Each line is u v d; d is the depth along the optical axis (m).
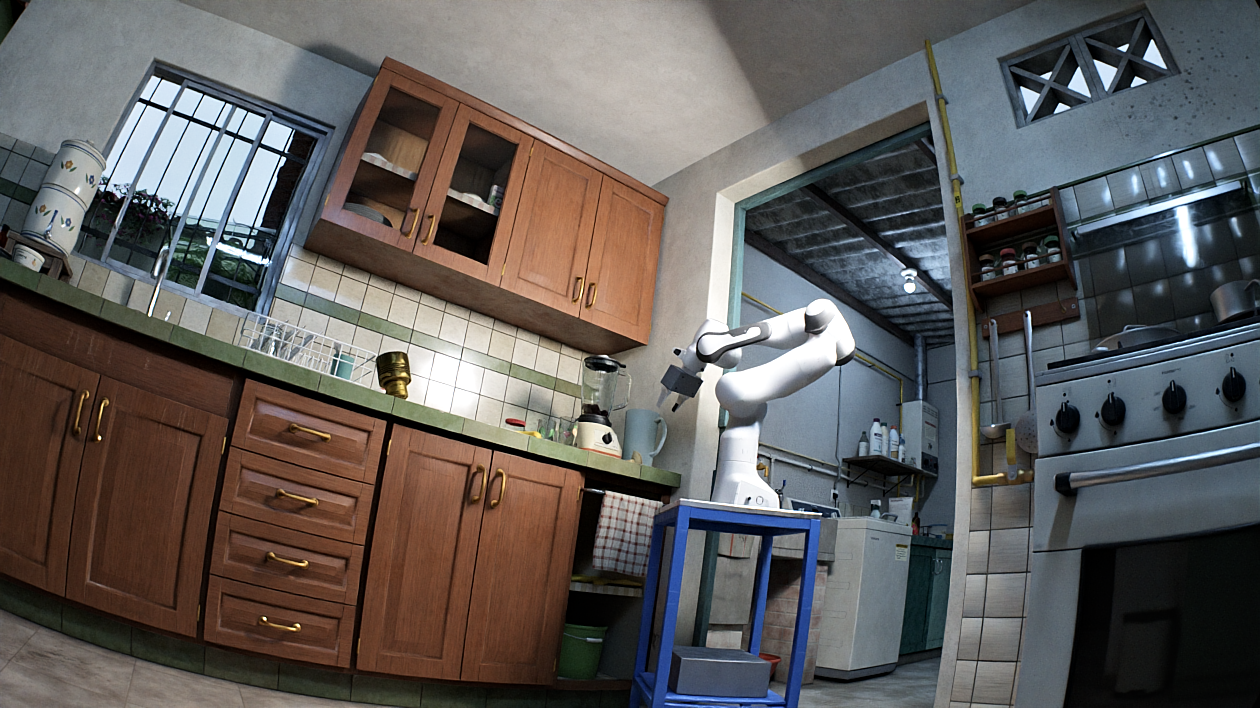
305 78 2.248
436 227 2.180
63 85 1.556
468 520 1.804
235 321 1.966
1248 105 0.895
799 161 2.332
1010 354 1.423
